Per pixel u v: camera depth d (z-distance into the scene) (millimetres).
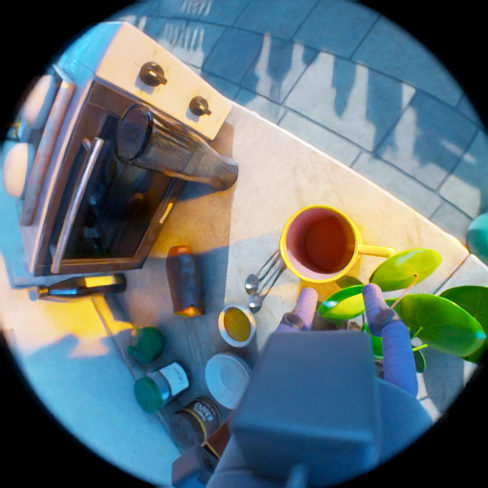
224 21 1603
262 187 402
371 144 1084
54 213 312
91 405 400
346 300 205
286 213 377
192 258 444
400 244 292
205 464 114
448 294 238
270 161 395
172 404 481
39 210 322
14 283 479
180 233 504
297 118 1287
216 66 1622
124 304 614
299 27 1287
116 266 474
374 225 310
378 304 138
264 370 58
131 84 278
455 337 161
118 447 363
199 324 469
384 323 116
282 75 1340
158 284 539
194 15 1793
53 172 291
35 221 333
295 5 1294
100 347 515
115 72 255
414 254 219
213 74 1639
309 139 1249
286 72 1326
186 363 487
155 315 543
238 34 1527
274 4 1375
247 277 406
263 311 394
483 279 238
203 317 464
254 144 413
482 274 239
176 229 511
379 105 1062
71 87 263
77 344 485
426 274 237
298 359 59
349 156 1139
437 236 269
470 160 857
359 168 1114
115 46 234
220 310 442
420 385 268
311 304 164
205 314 461
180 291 426
